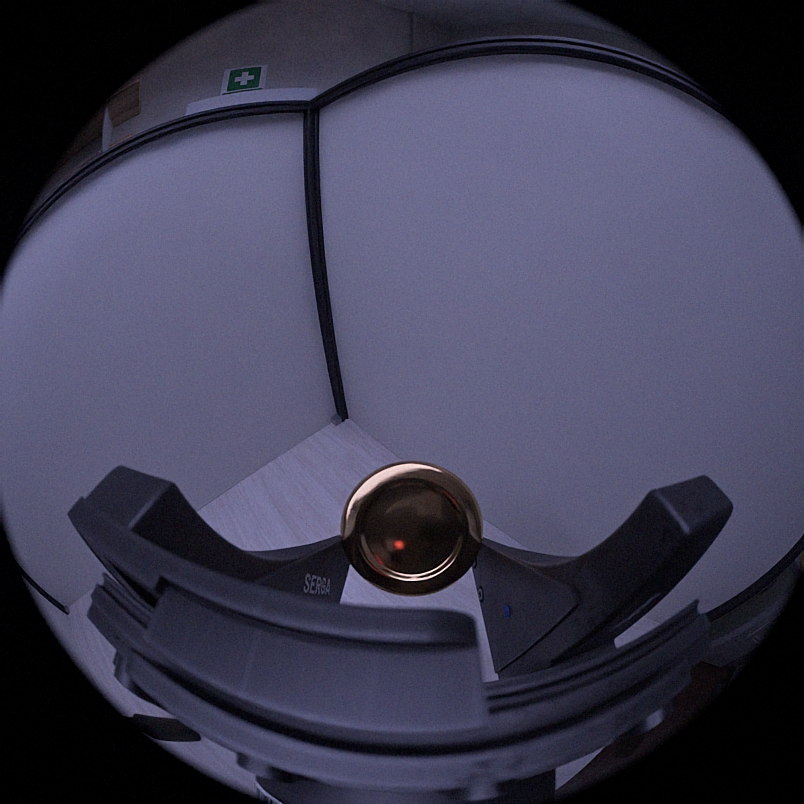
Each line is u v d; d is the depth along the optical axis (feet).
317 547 0.282
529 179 0.583
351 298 1.450
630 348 0.633
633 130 0.271
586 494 0.969
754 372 0.313
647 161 0.310
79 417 0.647
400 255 1.072
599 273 0.602
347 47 1.143
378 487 0.369
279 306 1.432
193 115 0.411
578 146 0.421
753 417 0.341
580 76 0.231
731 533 0.434
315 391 1.937
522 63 0.295
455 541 0.351
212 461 1.480
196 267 0.959
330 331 1.731
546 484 1.110
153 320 0.894
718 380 0.433
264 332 1.436
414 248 1.006
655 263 0.465
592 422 0.832
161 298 0.883
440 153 0.698
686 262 0.391
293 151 0.961
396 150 0.785
